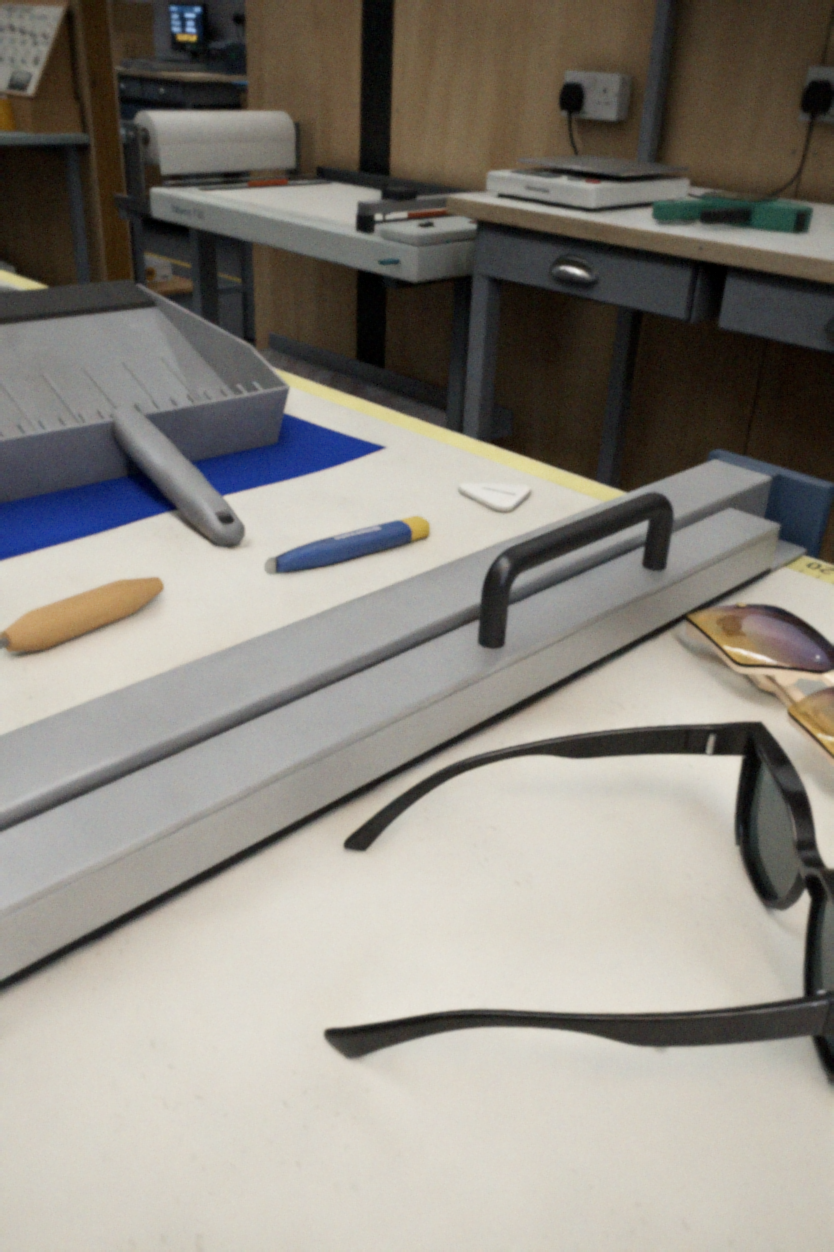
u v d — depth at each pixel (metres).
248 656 0.427
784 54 2.015
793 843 0.338
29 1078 0.299
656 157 2.258
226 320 4.866
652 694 0.492
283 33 2.928
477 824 0.404
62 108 3.669
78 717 0.385
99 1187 0.273
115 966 0.336
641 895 0.374
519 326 2.651
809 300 1.534
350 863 0.382
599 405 2.550
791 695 0.481
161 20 7.340
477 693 0.441
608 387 2.410
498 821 0.407
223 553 0.606
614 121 2.302
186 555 0.601
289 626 0.451
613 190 1.796
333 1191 0.274
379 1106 0.296
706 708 0.484
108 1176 0.275
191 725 0.383
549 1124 0.294
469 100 2.555
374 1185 0.276
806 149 1.974
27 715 0.455
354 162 2.883
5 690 0.472
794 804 0.342
